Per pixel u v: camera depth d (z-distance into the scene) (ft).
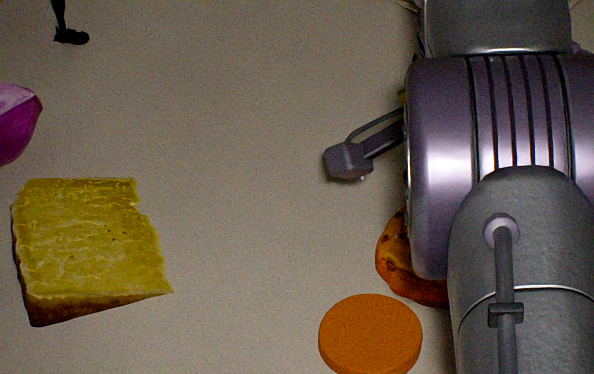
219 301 3.226
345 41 3.900
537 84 1.690
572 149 1.652
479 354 1.537
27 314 3.235
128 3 4.095
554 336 1.518
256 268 3.294
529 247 1.586
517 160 1.653
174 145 3.634
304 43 3.905
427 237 1.688
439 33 1.864
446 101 1.683
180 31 3.979
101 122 3.719
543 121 1.660
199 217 3.432
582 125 1.655
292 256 3.314
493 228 1.585
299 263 3.296
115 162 3.602
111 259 3.282
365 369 2.992
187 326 3.177
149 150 3.627
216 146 3.620
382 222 3.376
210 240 3.371
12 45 3.991
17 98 3.587
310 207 3.430
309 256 3.310
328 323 3.093
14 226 3.288
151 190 3.516
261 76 3.813
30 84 3.854
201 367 3.088
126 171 3.574
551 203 1.617
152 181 3.540
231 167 3.557
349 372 3.004
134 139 3.661
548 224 1.602
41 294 3.137
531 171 1.641
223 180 3.524
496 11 1.825
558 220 1.605
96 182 3.492
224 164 3.567
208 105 3.741
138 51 3.926
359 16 3.978
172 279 3.286
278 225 3.392
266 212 3.428
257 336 3.142
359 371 2.991
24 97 3.590
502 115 1.667
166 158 3.599
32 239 3.269
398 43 3.878
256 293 3.236
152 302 3.237
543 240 1.590
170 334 3.163
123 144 3.650
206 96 3.768
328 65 3.829
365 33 3.920
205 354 3.114
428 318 3.151
